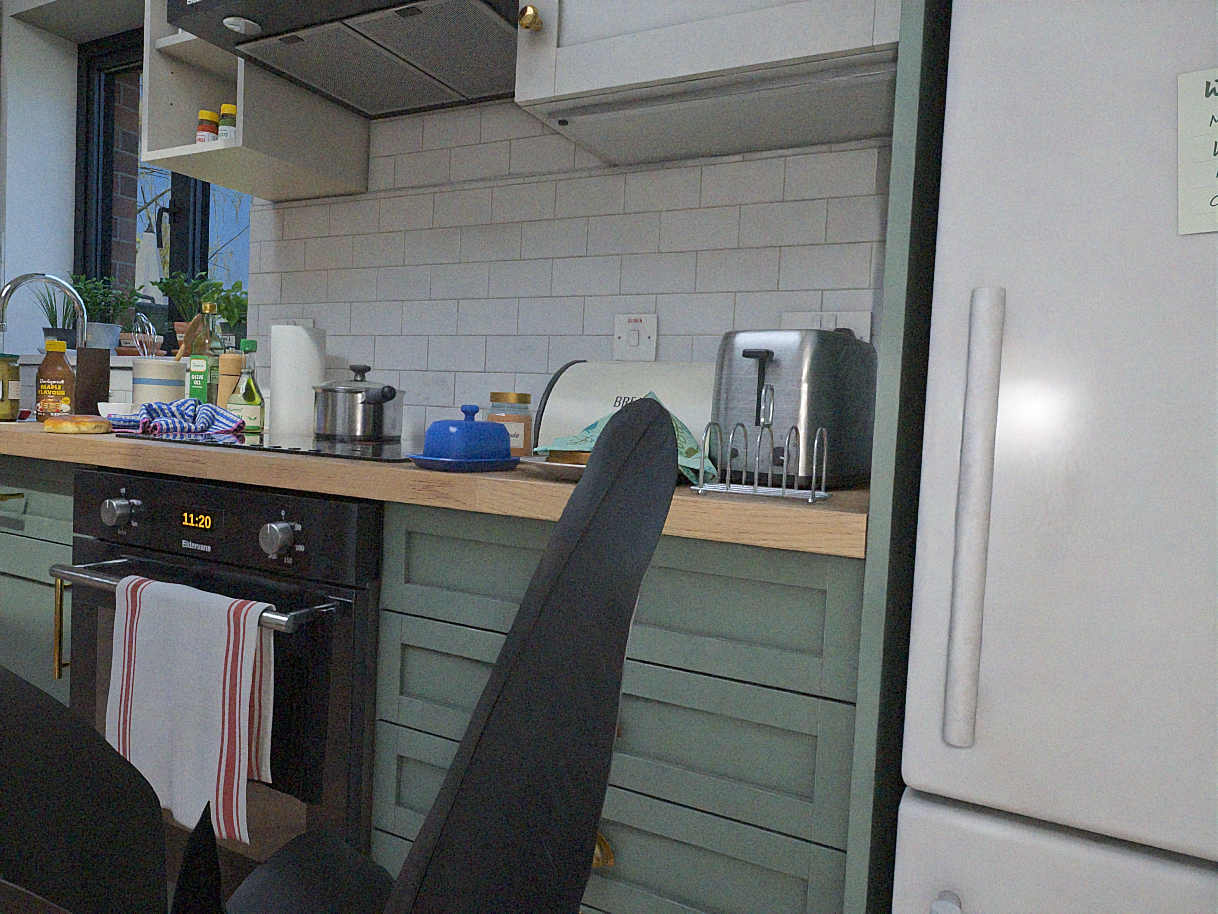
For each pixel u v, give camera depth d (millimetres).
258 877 664
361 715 1041
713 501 784
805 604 793
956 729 601
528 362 1603
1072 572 618
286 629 972
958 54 649
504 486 896
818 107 1185
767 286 1379
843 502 819
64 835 445
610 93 1172
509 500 893
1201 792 583
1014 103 630
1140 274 595
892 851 894
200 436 1362
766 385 812
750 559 810
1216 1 571
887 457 713
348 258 1817
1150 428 593
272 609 1013
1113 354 603
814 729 783
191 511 1136
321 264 1855
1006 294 635
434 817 426
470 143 1658
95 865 459
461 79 1512
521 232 1605
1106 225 604
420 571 1014
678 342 1456
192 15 1323
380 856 1042
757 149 1381
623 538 343
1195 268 579
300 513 1039
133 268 2814
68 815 453
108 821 481
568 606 366
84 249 2635
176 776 1060
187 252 2388
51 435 1296
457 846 378
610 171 1512
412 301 1735
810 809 787
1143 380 595
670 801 860
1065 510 619
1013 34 630
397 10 1259
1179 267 584
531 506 880
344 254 1822
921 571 669
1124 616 603
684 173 1445
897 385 708
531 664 376
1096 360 608
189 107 1703
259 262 1949
